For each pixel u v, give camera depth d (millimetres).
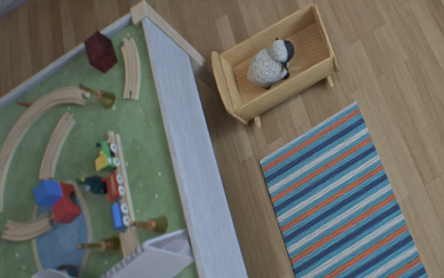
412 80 1295
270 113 1313
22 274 771
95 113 859
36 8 1562
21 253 784
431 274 1123
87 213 794
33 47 1506
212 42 1415
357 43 1353
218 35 1421
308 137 1270
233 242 906
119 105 858
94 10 1520
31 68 1477
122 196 784
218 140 1305
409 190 1196
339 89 1312
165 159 810
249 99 1266
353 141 1251
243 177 1260
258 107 1205
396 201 1186
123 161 815
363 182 1212
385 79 1305
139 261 625
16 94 884
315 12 1211
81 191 809
